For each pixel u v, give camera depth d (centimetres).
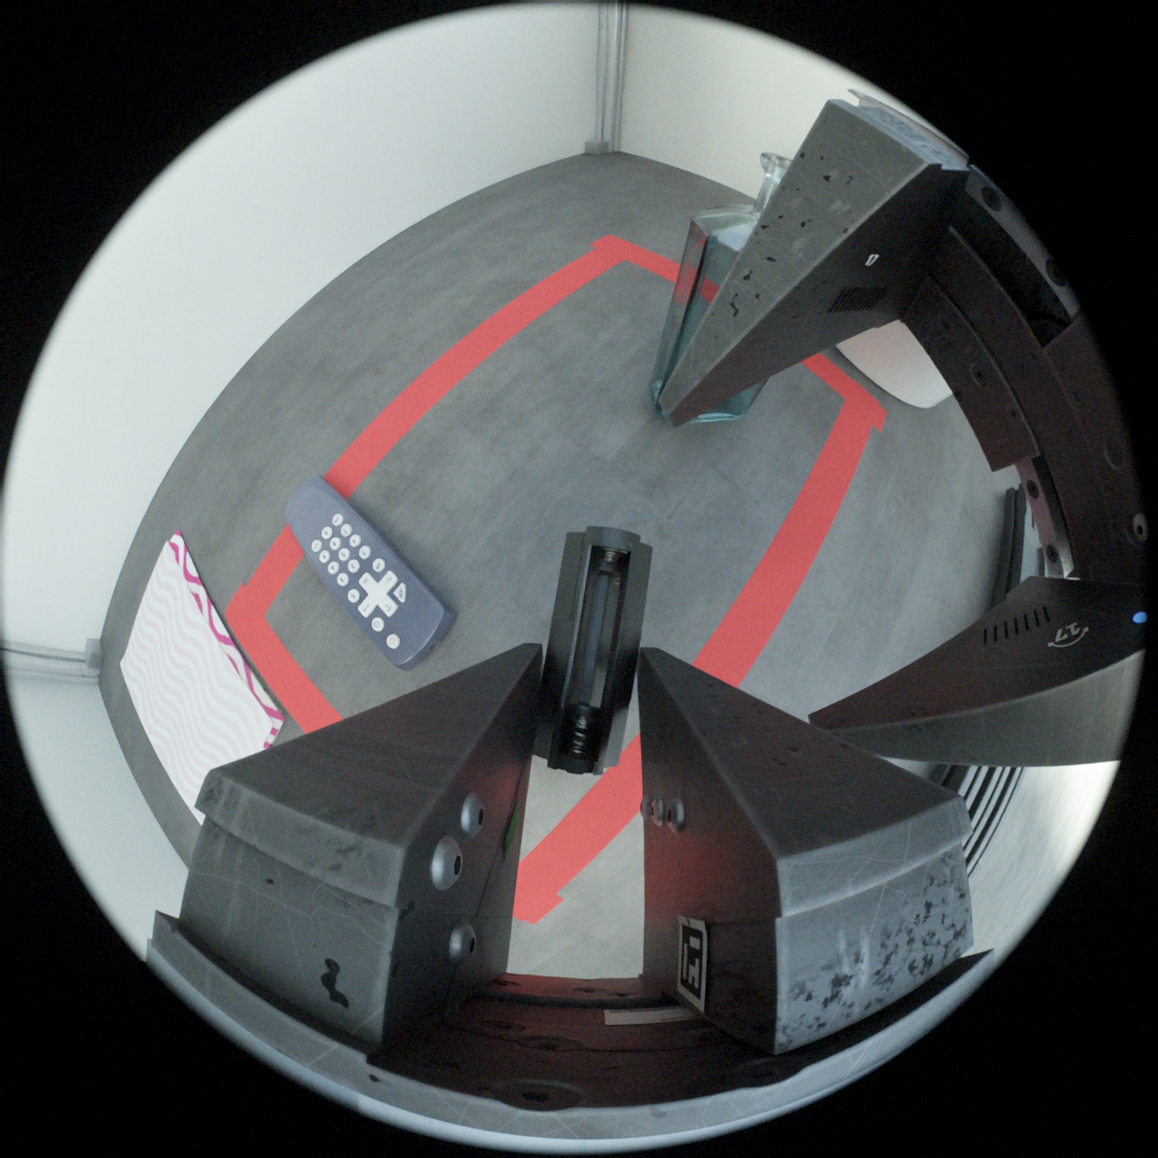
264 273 21.4
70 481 11.9
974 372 5.1
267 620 22.4
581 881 19.3
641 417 24.9
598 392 25.3
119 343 10.9
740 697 6.3
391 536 23.4
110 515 19.3
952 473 24.7
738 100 17.3
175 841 17.7
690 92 19.2
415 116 16.4
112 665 21.1
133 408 16.8
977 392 5.3
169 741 19.5
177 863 16.2
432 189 28.1
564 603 10.9
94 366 9.3
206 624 21.6
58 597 13.2
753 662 21.9
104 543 19.5
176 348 18.0
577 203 31.2
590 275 28.0
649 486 24.0
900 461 24.7
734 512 23.6
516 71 15.3
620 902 19.0
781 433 24.8
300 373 26.5
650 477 24.1
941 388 21.5
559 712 9.6
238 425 25.8
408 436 24.8
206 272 15.3
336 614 22.5
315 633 22.3
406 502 23.9
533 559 23.1
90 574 18.3
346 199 21.5
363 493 24.0
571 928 18.5
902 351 20.7
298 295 27.2
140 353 14.1
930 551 23.2
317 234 22.7
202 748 19.7
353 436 24.9
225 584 22.9
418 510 23.7
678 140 29.6
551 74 17.5
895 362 22.3
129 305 9.5
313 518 21.5
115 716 19.9
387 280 28.7
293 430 25.3
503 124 23.8
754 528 23.5
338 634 22.3
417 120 17.1
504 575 22.9
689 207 31.6
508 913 5.7
